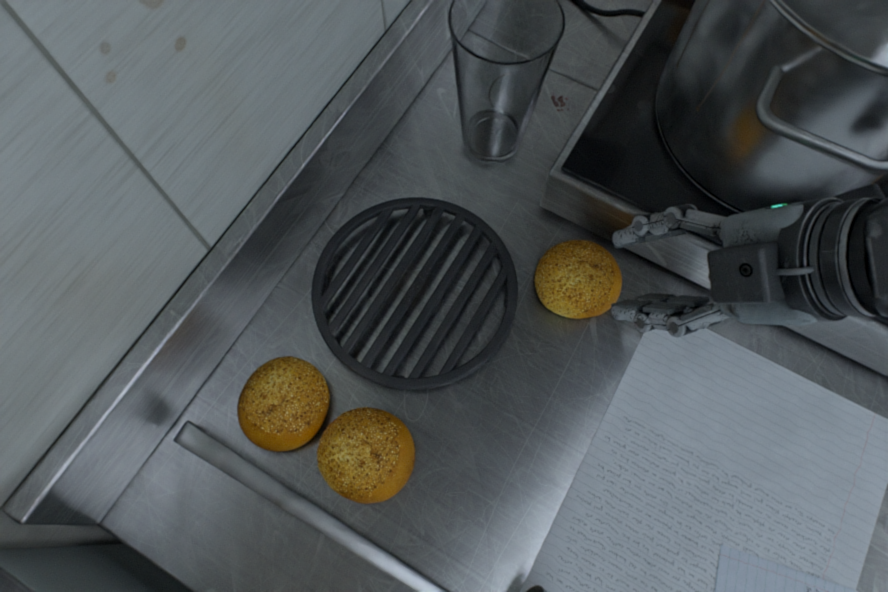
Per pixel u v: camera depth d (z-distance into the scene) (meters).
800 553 0.450
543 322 0.518
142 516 0.460
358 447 0.443
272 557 0.449
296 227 0.510
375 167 0.576
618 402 0.492
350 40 0.481
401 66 0.541
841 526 0.458
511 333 0.514
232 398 0.493
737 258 0.331
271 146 0.453
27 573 0.370
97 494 0.434
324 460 0.448
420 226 0.553
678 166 0.497
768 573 0.444
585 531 0.455
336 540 0.441
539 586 0.400
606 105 0.520
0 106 0.257
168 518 0.459
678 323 0.407
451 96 0.607
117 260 0.366
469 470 0.473
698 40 0.428
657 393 0.495
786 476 0.470
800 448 0.478
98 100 0.298
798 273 0.313
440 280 0.533
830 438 0.482
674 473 0.471
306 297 0.526
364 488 0.440
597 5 0.653
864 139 0.372
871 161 0.336
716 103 0.424
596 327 0.517
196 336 0.450
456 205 0.540
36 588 0.359
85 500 0.424
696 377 0.500
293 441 0.459
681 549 0.451
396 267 0.518
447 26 0.590
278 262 0.511
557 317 0.520
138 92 0.318
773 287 0.323
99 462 0.417
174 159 0.367
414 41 0.540
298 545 0.452
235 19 0.356
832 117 0.367
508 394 0.495
